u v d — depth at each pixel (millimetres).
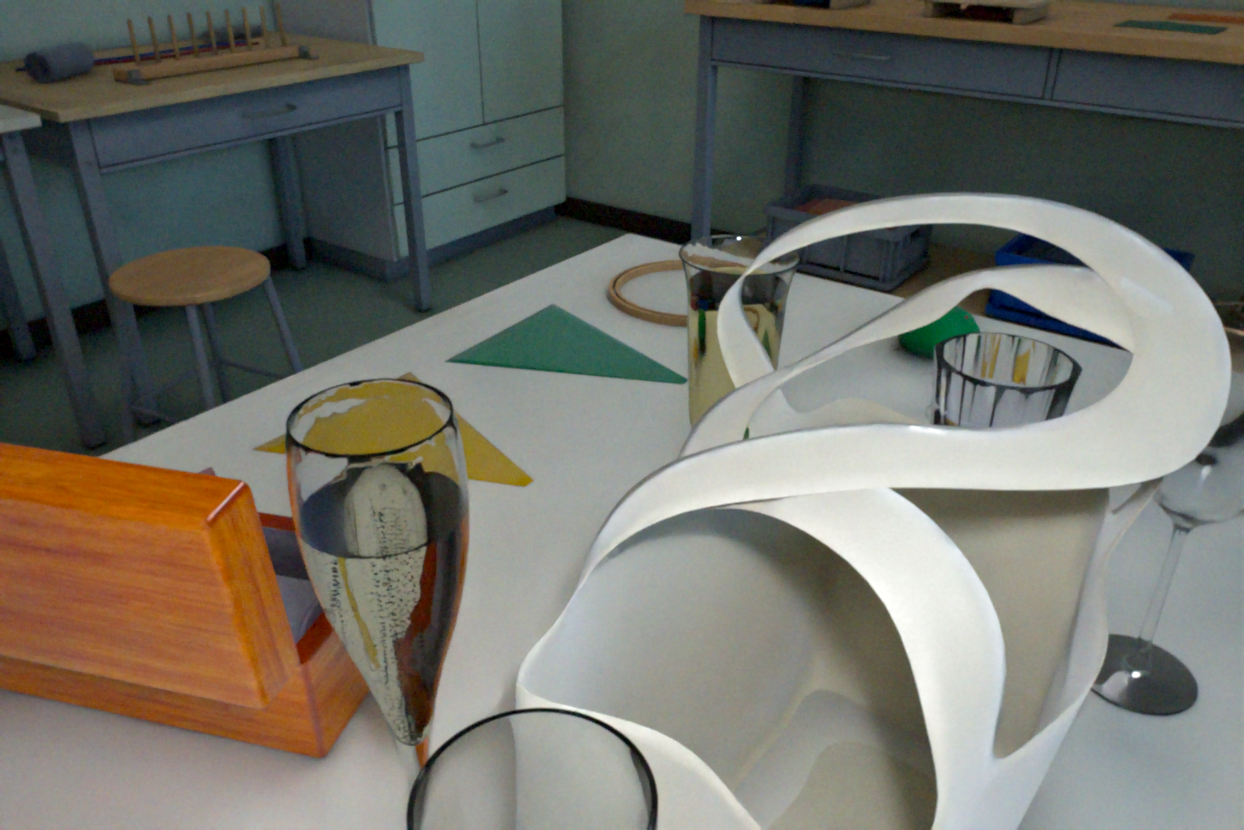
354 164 3118
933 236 3058
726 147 3369
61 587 454
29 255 2080
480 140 3318
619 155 3648
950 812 276
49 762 530
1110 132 2657
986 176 2894
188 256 2126
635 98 3511
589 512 743
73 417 2427
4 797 509
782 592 513
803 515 293
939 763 267
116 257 2204
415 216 2887
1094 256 391
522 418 871
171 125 2219
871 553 274
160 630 453
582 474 790
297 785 518
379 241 3190
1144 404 333
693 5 2523
